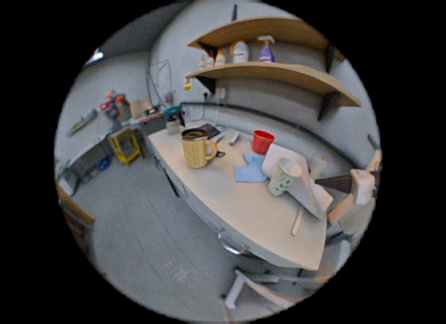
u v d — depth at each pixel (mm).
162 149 425
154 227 722
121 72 773
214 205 227
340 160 225
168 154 393
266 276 271
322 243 79
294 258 88
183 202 1042
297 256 89
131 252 379
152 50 844
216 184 283
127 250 371
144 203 925
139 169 1396
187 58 590
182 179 289
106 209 618
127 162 1360
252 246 178
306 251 88
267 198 243
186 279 342
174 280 303
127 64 742
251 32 147
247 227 180
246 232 170
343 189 56
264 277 267
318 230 120
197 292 232
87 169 901
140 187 1105
